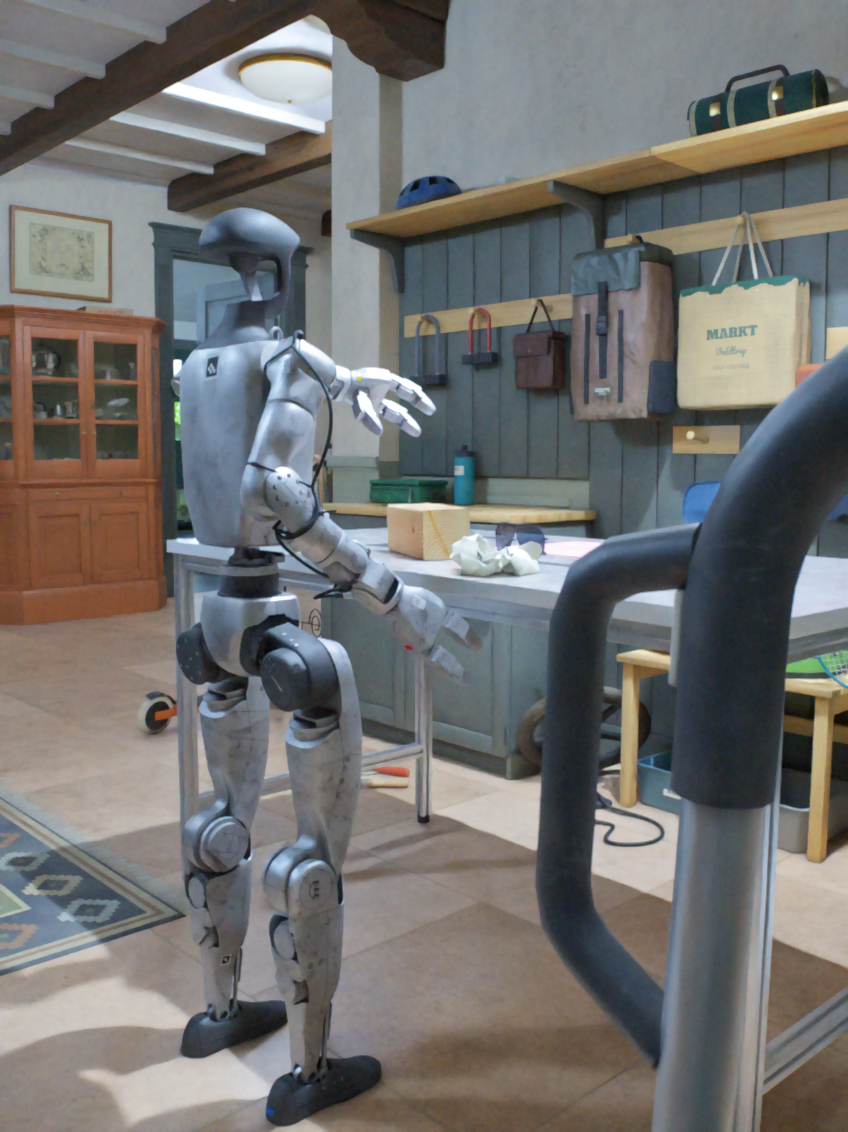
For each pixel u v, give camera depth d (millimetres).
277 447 1330
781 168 2759
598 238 3185
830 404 354
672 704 3134
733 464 390
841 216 2644
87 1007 1806
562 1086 1585
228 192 6460
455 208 3383
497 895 2299
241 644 1484
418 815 2761
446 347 3735
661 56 3022
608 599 446
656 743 3186
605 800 2896
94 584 6234
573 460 3349
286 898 1467
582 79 3236
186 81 5005
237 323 1467
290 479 1326
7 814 2775
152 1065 1633
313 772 1467
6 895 2257
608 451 3245
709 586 393
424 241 3779
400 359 3916
